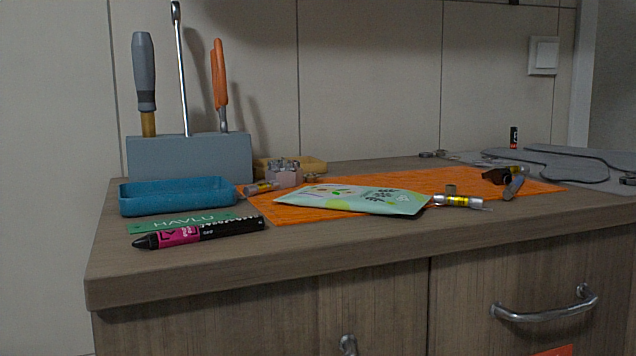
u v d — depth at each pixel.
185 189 0.618
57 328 0.764
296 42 0.833
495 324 0.516
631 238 0.575
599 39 2.086
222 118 0.692
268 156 0.847
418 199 0.530
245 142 0.676
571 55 1.064
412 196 0.534
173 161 0.644
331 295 0.436
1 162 0.700
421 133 0.954
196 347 0.397
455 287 0.488
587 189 0.610
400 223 0.470
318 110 0.867
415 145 0.953
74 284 0.763
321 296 0.433
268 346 0.421
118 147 0.755
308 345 0.436
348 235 0.435
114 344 0.373
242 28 0.795
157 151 0.634
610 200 0.549
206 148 0.657
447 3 0.929
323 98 0.867
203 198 0.532
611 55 2.037
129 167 0.625
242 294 0.405
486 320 0.510
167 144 0.638
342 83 0.876
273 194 0.602
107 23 0.722
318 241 0.419
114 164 0.757
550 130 1.076
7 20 0.675
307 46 0.841
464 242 0.465
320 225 0.468
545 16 1.020
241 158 0.677
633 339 0.609
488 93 0.998
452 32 0.943
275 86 0.831
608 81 2.060
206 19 0.772
